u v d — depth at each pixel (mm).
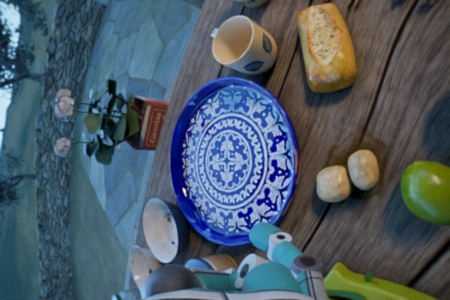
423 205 173
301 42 304
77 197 4665
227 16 446
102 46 3745
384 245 239
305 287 80
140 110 710
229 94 422
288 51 350
